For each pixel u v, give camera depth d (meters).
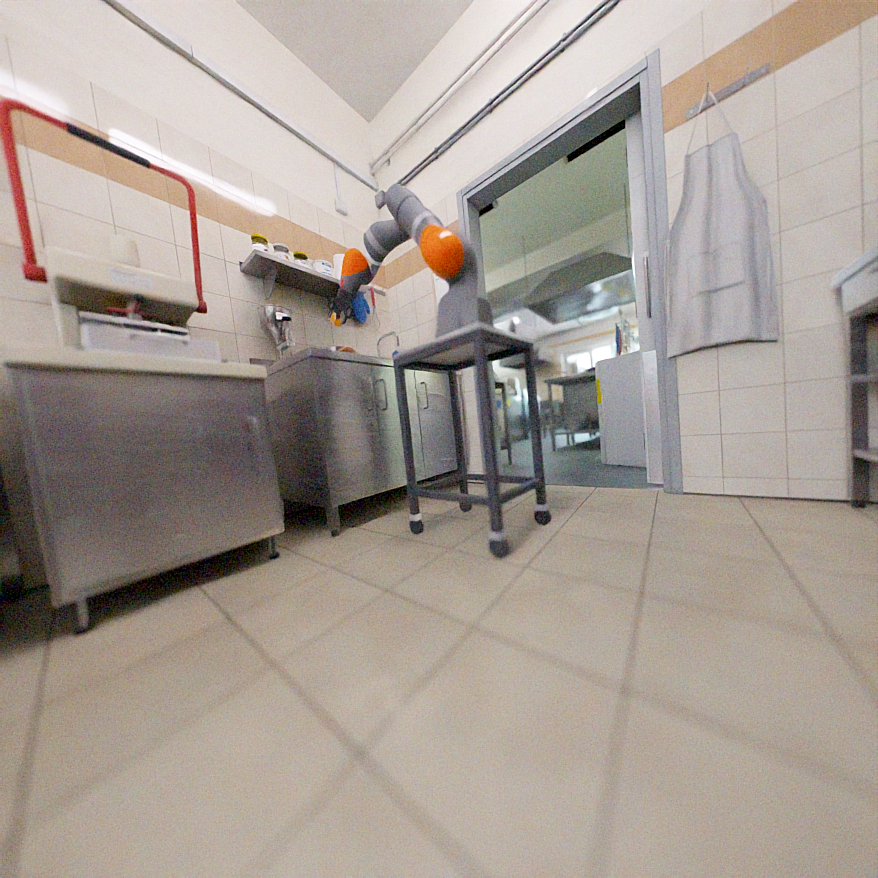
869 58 1.006
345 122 2.294
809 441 1.183
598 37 1.461
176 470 0.925
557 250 4.438
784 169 1.146
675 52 1.296
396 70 2.134
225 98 1.661
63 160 1.198
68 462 0.761
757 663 0.501
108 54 1.312
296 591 0.896
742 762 0.368
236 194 1.680
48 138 1.170
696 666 0.507
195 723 0.496
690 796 0.341
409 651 0.608
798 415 1.193
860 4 1.006
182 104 1.509
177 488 0.925
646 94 1.368
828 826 0.307
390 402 1.620
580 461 2.708
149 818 0.372
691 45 1.264
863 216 1.049
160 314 1.285
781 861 0.287
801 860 0.287
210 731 0.479
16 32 1.125
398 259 2.442
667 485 1.484
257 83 1.799
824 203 1.097
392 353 2.572
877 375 0.979
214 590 0.955
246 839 0.343
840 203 1.075
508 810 0.345
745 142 1.200
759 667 0.493
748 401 1.277
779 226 1.170
